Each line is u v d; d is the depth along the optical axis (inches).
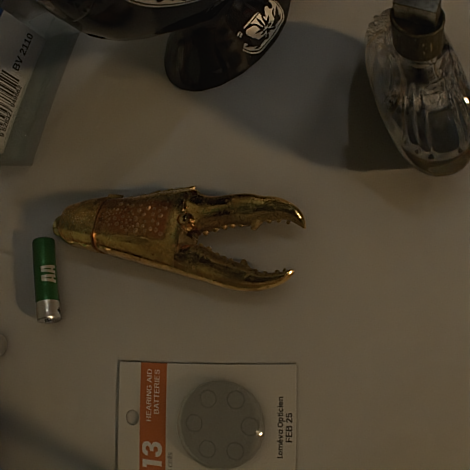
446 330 7.48
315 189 9.01
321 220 8.80
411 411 7.30
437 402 7.19
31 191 11.58
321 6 10.22
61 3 6.57
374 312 8.00
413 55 6.48
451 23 9.00
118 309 9.71
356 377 7.78
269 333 8.52
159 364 9.01
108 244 9.20
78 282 10.25
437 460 6.89
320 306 8.35
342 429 7.60
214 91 10.47
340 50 9.70
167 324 9.24
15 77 12.18
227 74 10.32
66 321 10.07
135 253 8.97
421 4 5.76
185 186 9.99
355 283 8.26
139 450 8.62
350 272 8.34
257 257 9.01
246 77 10.29
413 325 7.71
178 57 10.48
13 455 9.60
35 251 10.22
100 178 10.86
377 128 8.93
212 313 8.99
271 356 8.39
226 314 8.90
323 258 8.58
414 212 8.24
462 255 7.73
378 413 7.48
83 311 9.99
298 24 10.27
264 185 9.39
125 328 9.53
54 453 9.26
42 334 10.21
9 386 10.15
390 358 7.68
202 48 9.97
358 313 8.09
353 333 8.02
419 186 8.34
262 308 8.70
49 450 9.32
